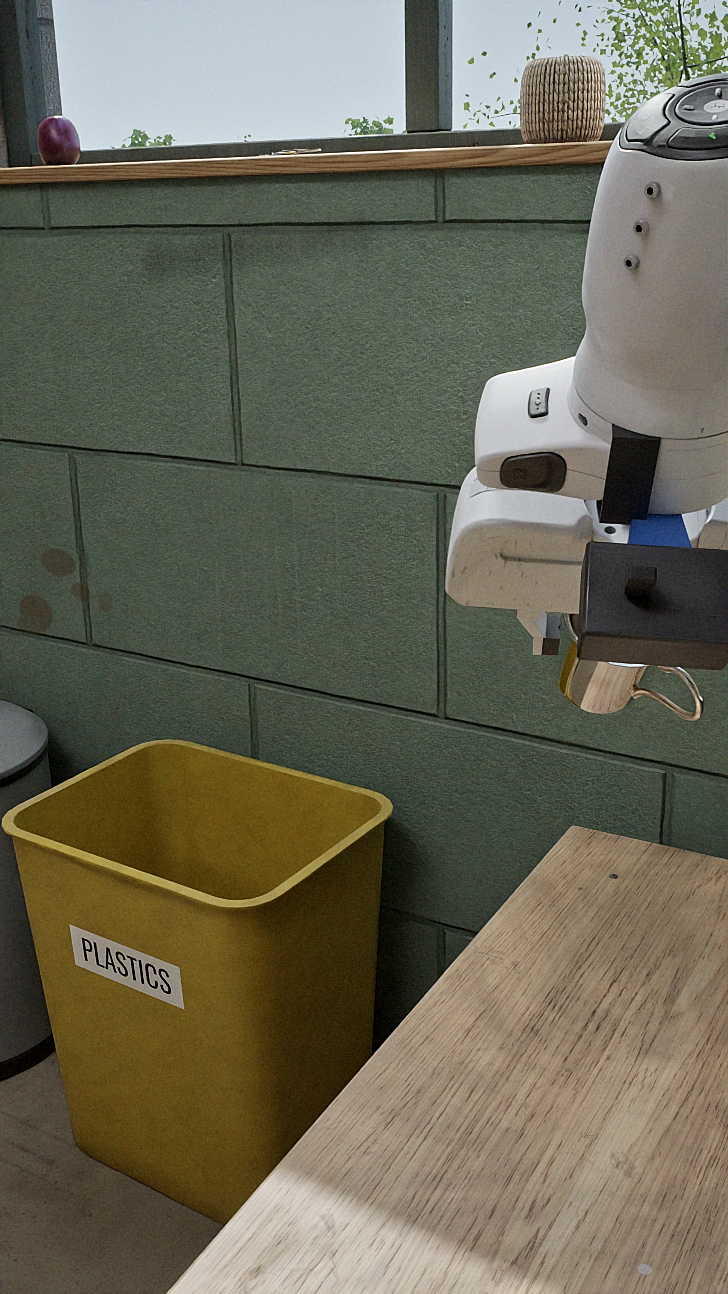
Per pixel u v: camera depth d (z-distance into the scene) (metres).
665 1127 0.839
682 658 0.568
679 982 0.991
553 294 1.159
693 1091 0.871
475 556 0.665
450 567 0.675
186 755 1.523
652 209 0.495
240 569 1.447
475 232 1.180
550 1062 0.904
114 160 1.546
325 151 1.395
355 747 1.435
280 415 1.355
